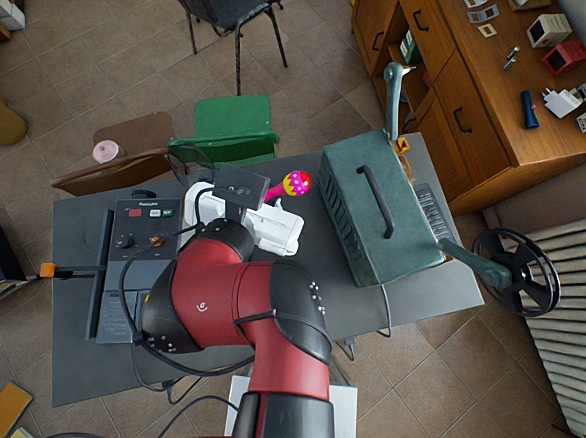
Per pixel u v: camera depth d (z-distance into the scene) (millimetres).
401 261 521
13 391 1432
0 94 1897
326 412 212
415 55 1526
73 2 2114
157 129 1334
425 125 1377
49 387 1450
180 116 1874
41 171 1758
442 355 1517
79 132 1832
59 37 2028
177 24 2074
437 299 699
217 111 1364
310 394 211
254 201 380
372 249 526
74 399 631
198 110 1364
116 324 564
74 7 2101
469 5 1083
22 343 1502
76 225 734
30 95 1899
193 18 2091
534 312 399
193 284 292
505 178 1079
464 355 1519
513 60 964
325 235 737
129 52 2003
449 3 1085
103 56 1990
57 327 669
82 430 1403
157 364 652
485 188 1168
